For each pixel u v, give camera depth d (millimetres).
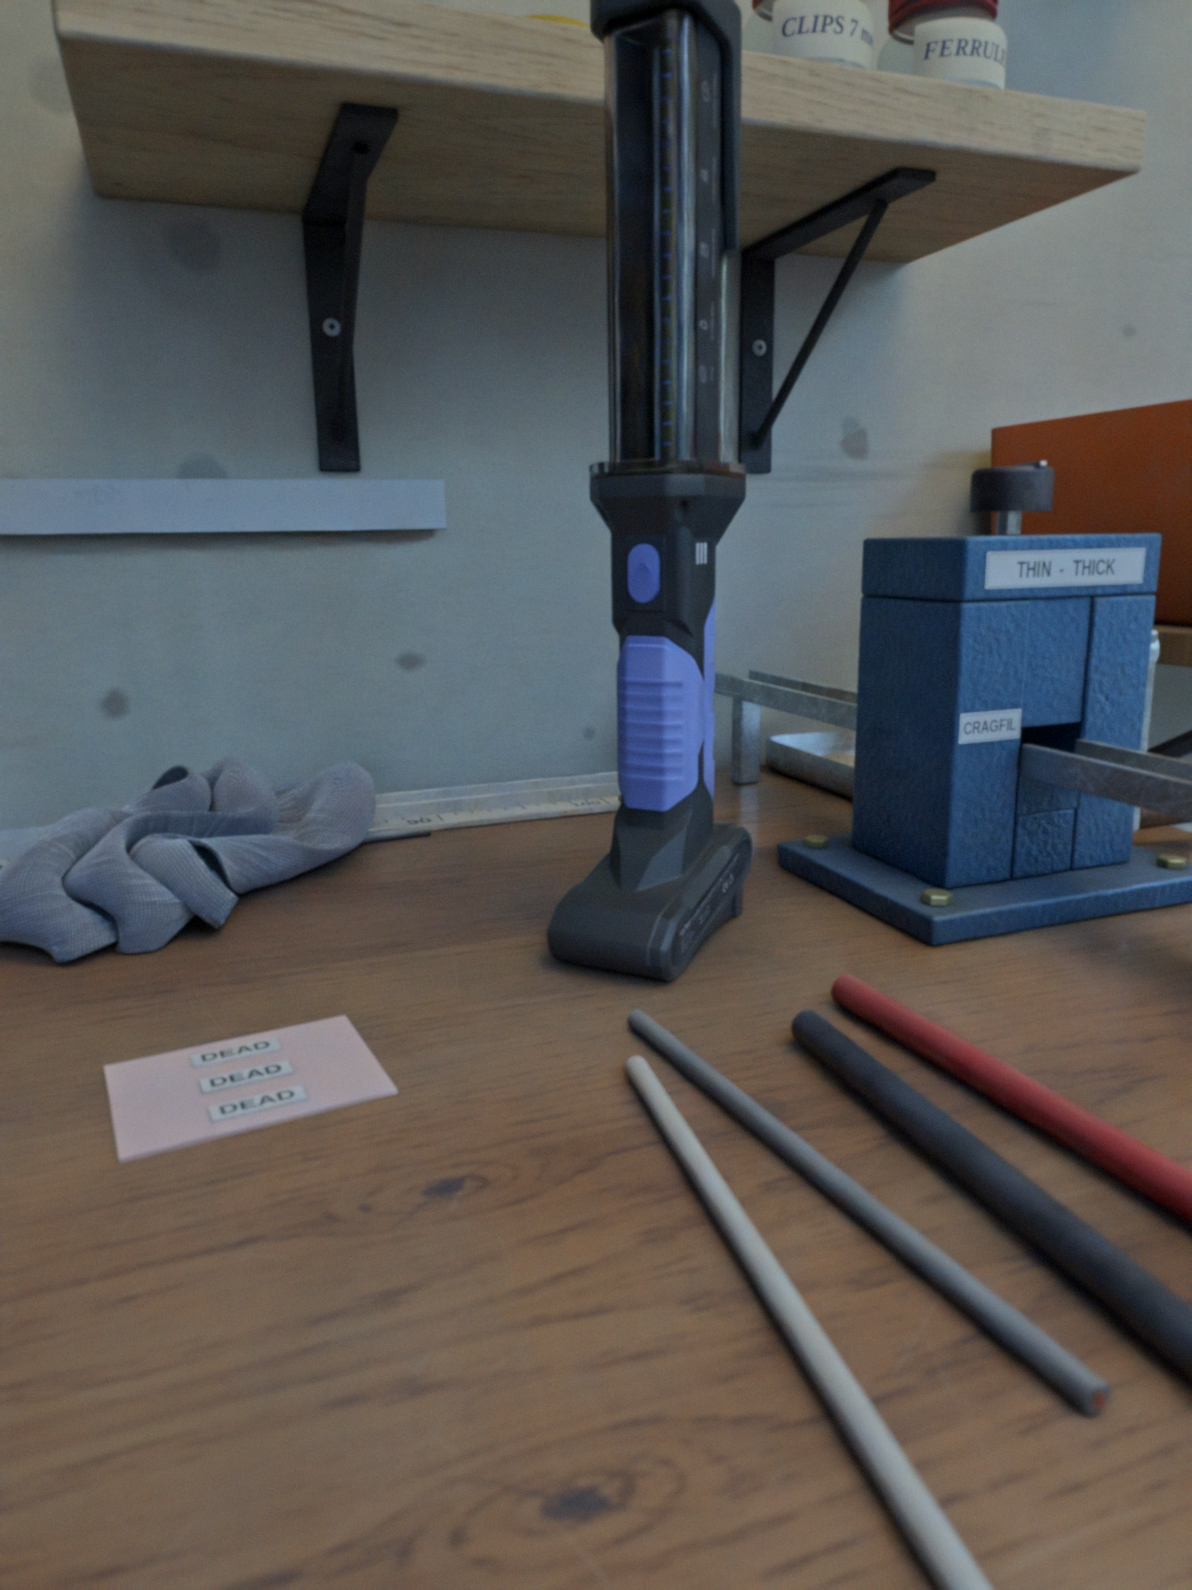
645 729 405
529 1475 185
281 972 406
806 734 755
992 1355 210
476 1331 219
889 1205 258
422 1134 293
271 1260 242
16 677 611
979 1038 343
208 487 610
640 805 413
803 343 662
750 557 754
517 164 537
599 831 595
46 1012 375
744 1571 167
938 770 443
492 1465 187
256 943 436
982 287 773
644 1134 291
